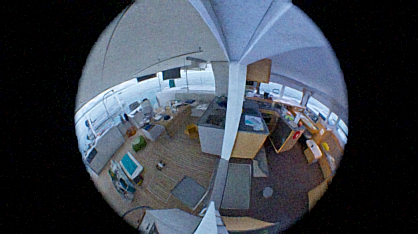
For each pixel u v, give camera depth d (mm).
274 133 1811
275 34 59
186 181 1107
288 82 2010
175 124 1974
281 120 1554
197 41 542
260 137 1210
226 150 1501
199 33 382
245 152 1507
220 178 1279
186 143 2104
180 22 207
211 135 1465
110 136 1092
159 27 189
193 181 1134
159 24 163
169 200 754
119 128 1784
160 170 1280
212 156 1767
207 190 1058
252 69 780
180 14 141
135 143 1633
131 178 798
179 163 1552
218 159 1691
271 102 2310
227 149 1438
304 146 1400
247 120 1443
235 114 1016
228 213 613
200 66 2191
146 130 1848
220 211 665
